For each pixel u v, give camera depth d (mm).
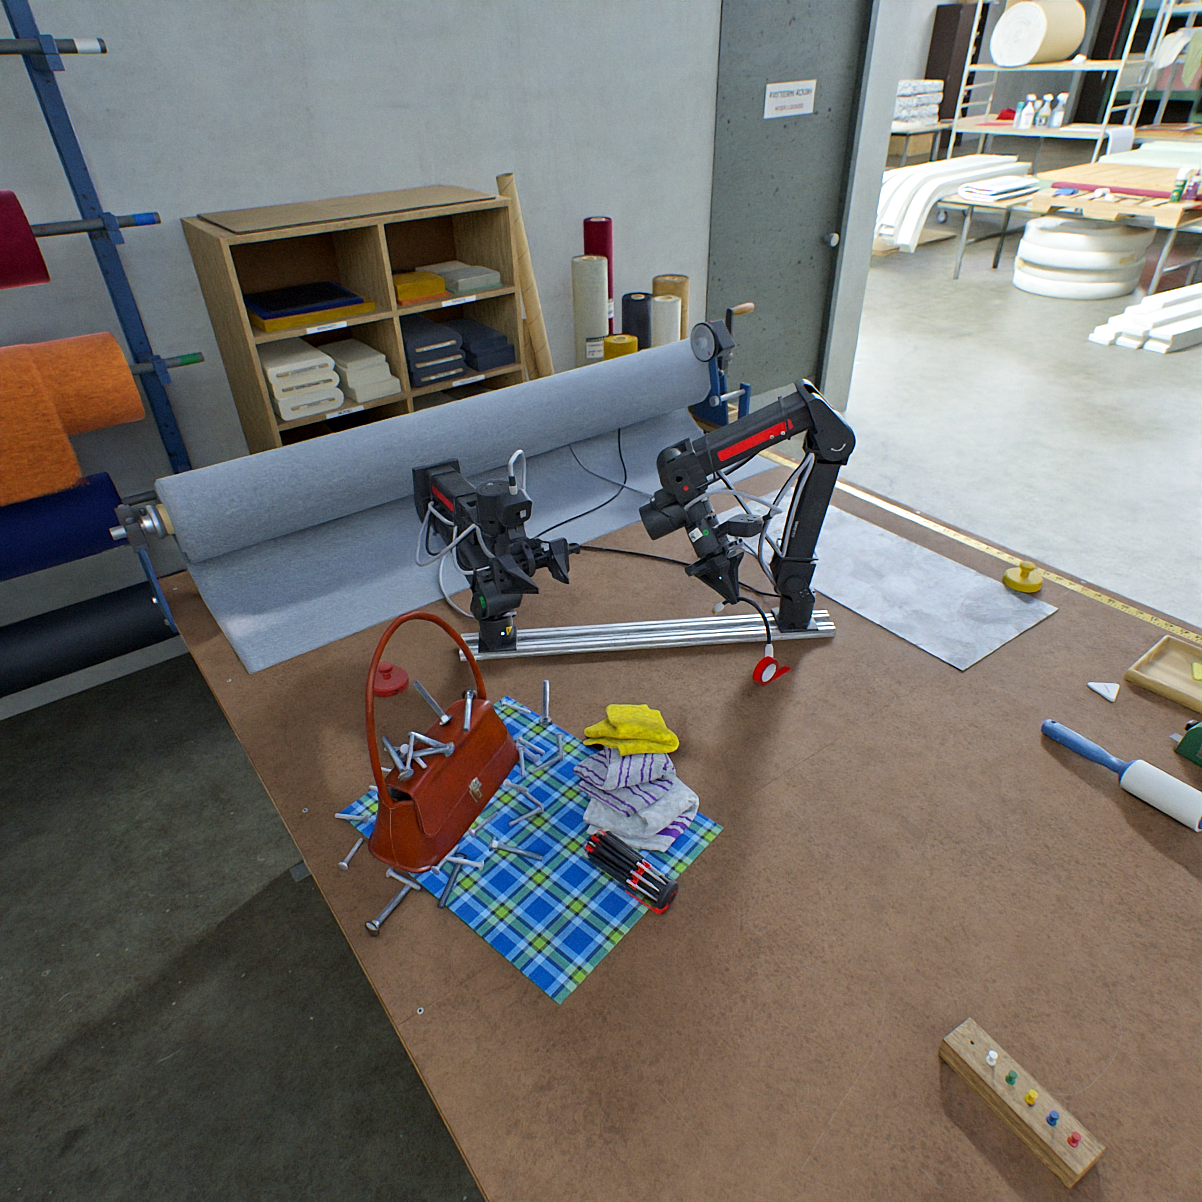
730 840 1152
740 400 2244
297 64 2446
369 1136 1690
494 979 994
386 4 2513
